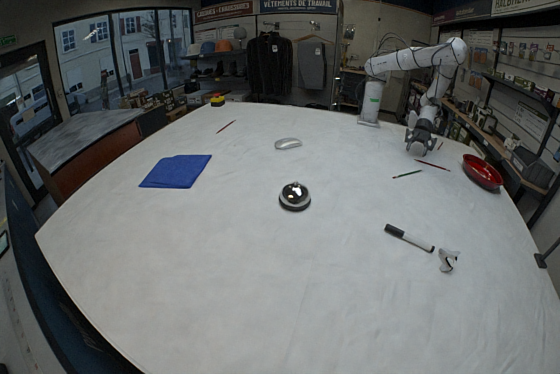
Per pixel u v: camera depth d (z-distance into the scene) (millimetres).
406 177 627
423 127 669
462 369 176
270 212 503
